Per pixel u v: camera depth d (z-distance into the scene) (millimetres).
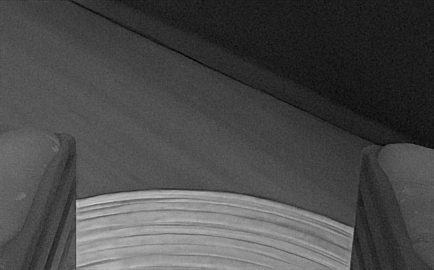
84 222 210
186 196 212
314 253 203
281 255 203
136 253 206
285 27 309
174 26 341
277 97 331
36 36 352
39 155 157
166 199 212
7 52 350
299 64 318
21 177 151
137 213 210
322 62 310
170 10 336
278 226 207
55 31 353
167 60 344
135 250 206
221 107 333
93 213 211
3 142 161
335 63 307
